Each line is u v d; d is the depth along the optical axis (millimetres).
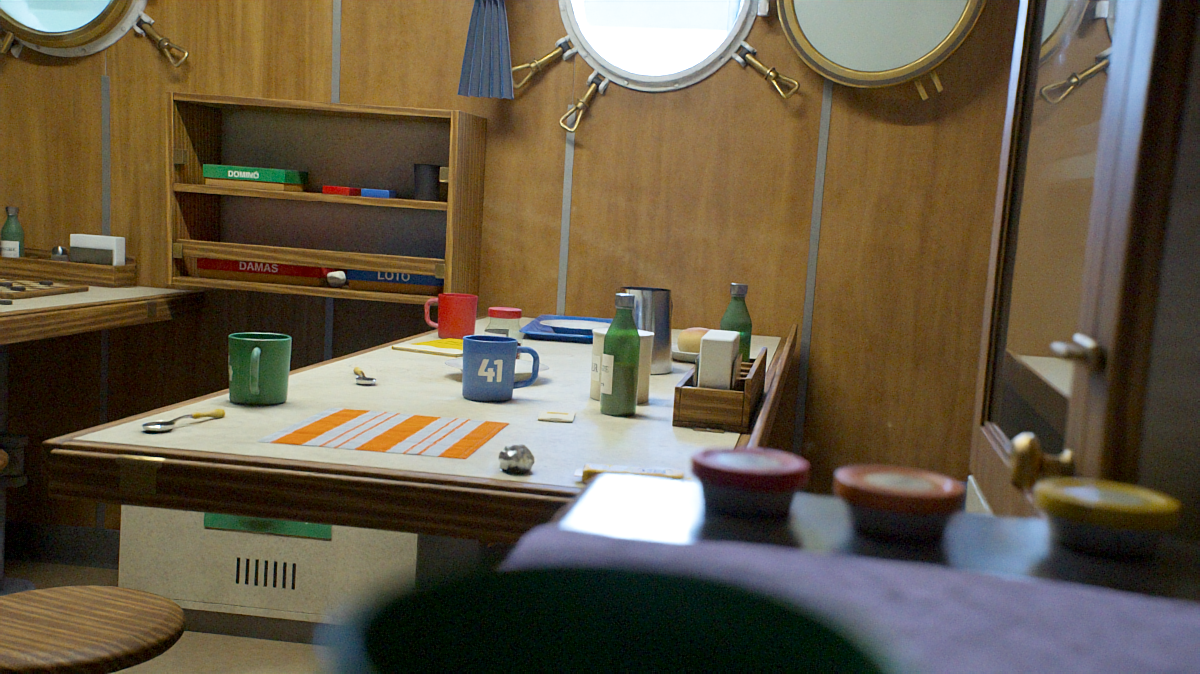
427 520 1318
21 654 1608
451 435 1552
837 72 2868
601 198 3077
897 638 441
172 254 3042
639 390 1885
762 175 3000
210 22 3218
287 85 3198
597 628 192
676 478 1329
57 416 3407
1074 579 551
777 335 3031
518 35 3076
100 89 3290
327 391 1834
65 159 3328
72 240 3251
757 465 629
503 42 2970
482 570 185
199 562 2930
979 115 2898
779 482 612
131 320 2947
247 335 1737
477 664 186
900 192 2946
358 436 1511
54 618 1738
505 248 3135
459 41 3104
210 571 2927
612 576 192
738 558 525
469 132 2970
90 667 1618
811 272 2999
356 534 2852
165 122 3267
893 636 443
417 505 1318
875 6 2842
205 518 2913
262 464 1361
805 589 489
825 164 2969
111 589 1855
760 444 1489
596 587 191
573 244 3102
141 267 3321
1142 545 593
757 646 185
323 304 3239
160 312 3066
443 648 182
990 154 2902
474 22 2987
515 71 3086
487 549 2490
